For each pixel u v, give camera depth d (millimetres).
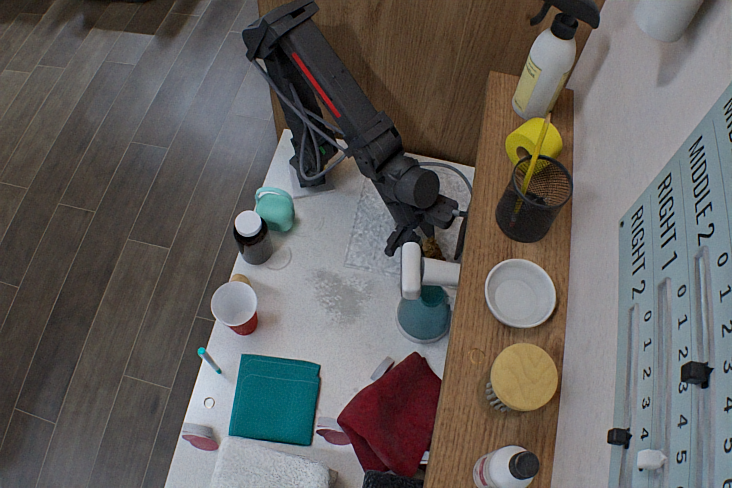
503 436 638
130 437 1728
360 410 877
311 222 1114
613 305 561
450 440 633
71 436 1707
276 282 1051
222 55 2510
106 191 2143
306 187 1136
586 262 678
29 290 1929
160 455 1711
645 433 406
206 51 2518
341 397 962
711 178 384
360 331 1019
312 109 964
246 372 958
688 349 372
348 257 1080
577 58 894
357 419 866
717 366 328
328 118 1186
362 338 1013
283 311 1026
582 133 802
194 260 2034
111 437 1721
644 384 429
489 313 707
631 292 499
